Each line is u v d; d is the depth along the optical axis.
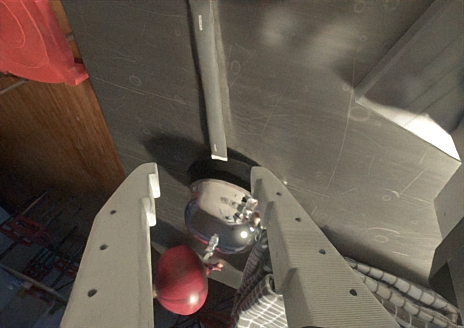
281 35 0.113
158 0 0.121
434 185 0.138
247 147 0.168
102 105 0.191
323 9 0.100
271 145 0.159
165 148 0.200
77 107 1.481
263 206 0.077
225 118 0.157
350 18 0.099
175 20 0.125
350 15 0.099
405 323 0.181
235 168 0.171
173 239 0.330
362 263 0.212
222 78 0.138
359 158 0.143
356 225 0.183
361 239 0.193
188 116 0.167
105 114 0.197
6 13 0.536
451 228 0.078
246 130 0.158
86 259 0.054
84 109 1.471
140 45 0.142
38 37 0.551
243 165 0.169
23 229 2.225
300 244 0.061
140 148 0.213
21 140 2.066
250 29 0.116
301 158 0.158
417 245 0.175
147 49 0.142
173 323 4.346
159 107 0.171
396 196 0.152
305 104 0.132
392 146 0.131
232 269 0.330
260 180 0.080
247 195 0.167
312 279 0.054
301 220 0.066
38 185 2.694
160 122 0.181
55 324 4.182
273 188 0.075
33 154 2.176
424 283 0.203
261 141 0.160
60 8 1.046
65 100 1.475
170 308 0.276
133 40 0.142
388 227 0.173
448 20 0.080
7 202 3.710
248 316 0.235
